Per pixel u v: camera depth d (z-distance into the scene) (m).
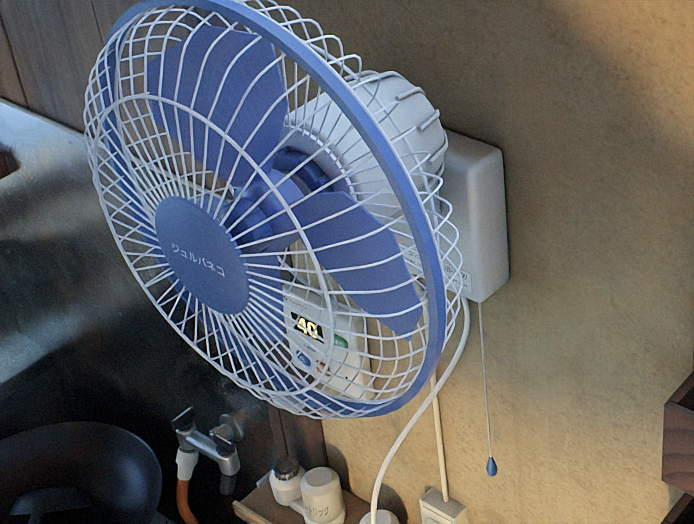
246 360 1.108
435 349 0.917
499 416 1.367
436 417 1.429
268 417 1.705
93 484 1.885
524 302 1.241
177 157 1.513
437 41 1.131
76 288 1.882
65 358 2.047
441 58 1.139
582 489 1.339
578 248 1.153
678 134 1.012
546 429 1.325
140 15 0.955
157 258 1.113
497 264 1.199
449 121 1.175
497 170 1.145
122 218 1.677
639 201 1.076
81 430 1.904
